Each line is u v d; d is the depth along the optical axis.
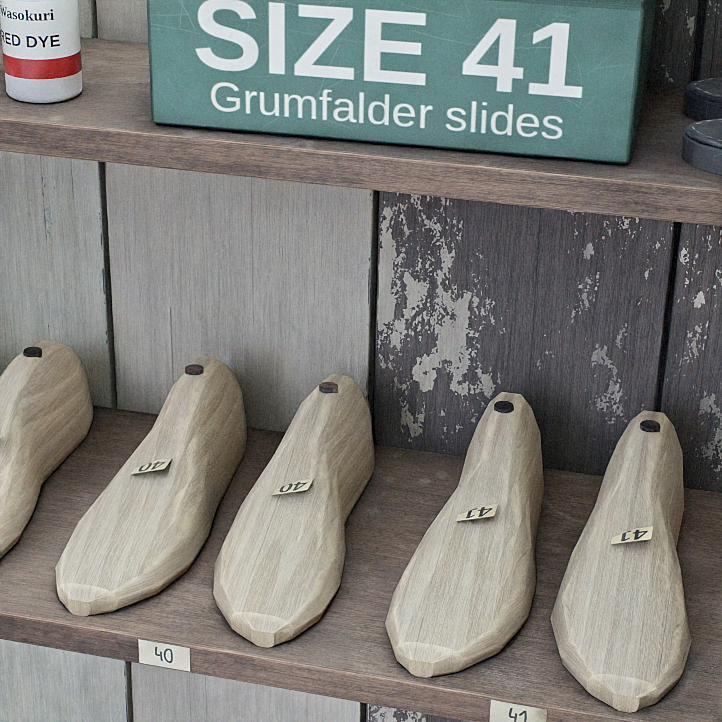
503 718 0.976
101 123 0.988
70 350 1.240
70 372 1.220
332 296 1.211
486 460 1.080
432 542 1.048
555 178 0.921
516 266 1.165
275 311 1.229
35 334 1.293
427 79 0.933
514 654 1.011
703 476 1.198
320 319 1.222
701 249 1.125
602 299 1.159
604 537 1.038
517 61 0.917
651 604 0.998
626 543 1.032
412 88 0.937
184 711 1.418
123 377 1.288
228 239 1.213
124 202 1.222
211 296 1.237
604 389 1.188
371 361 1.235
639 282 1.147
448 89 0.933
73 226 1.243
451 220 1.163
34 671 1.443
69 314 1.277
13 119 0.994
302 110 0.958
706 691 0.981
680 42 1.069
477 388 1.214
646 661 0.967
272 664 1.004
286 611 1.014
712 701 0.972
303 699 1.379
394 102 0.943
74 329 1.282
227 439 1.175
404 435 1.247
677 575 1.027
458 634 0.990
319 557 1.049
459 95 0.933
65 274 1.263
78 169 1.221
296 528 1.061
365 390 1.238
